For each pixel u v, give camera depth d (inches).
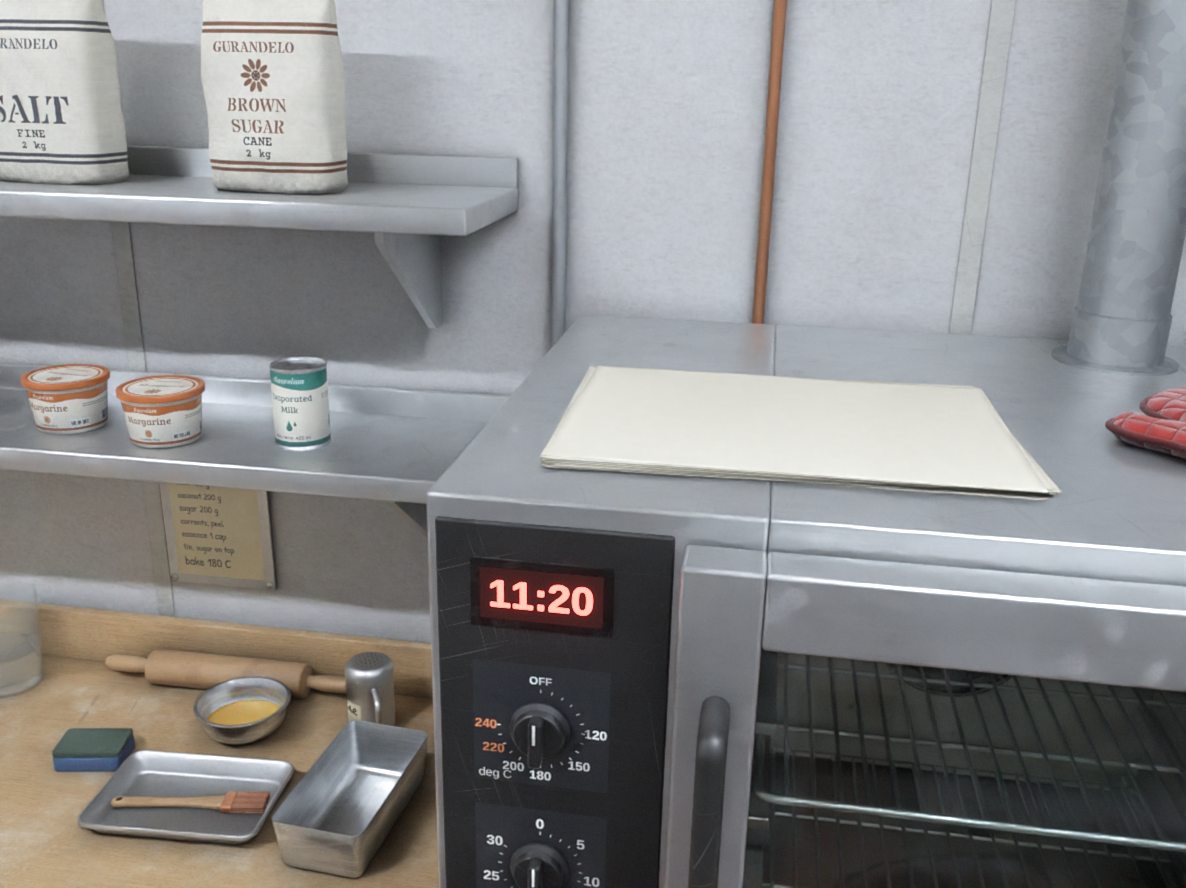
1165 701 43.85
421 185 59.27
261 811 57.55
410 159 59.33
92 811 56.53
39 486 70.88
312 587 69.82
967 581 30.38
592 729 35.31
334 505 67.65
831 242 57.59
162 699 68.00
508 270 61.03
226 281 64.10
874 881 47.67
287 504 68.19
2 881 52.58
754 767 39.65
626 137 57.65
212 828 56.47
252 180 53.59
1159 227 47.47
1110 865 48.93
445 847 37.88
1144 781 51.18
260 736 62.79
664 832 36.32
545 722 34.89
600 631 34.04
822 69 54.98
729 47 55.39
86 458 57.01
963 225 56.11
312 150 52.89
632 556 33.13
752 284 58.99
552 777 36.16
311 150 52.87
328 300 63.41
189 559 70.31
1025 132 54.32
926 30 53.62
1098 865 48.91
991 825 36.45
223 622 70.23
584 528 33.27
